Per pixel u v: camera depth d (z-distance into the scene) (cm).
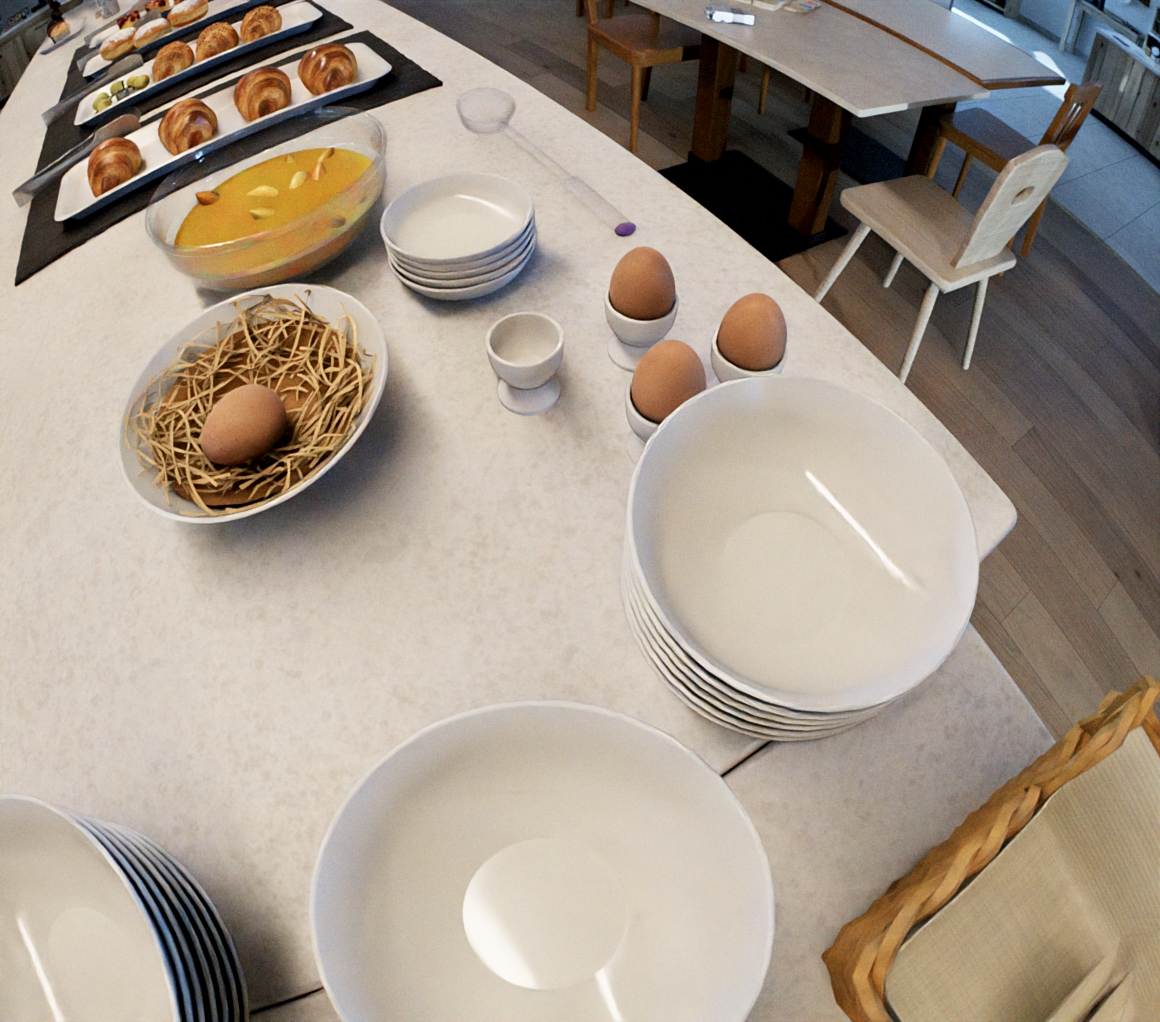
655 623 26.3
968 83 147.4
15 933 19.1
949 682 33.9
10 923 19.2
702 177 234.4
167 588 38.7
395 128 67.8
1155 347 192.9
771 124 263.7
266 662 36.1
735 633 29.1
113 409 47.2
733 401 31.7
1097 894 23.6
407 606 37.9
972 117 194.1
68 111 90.1
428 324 49.9
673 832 23.6
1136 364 187.1
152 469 37.8
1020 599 142.9
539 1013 20.8
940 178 245.6
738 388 31.4
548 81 288.2
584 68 296.7
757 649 28.5
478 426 44.5
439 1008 20.2
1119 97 293.9
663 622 25.2
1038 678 131.4
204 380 42.5
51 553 40.1
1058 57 406.9
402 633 37.1
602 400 45.4
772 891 19.5
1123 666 129.4
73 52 124.8
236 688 35.2
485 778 25.0
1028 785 21.3
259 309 44.1
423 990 20.6
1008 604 142.5
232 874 29.4
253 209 50.5
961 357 186.5
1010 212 125.4
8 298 58.2
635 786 24.4
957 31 176.4
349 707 34.8
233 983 20.8
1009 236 138.3
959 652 34.8
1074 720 124.2
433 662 36.1
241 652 36.4
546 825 25.3
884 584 29.7
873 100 132.3
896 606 28.6
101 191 63.4
